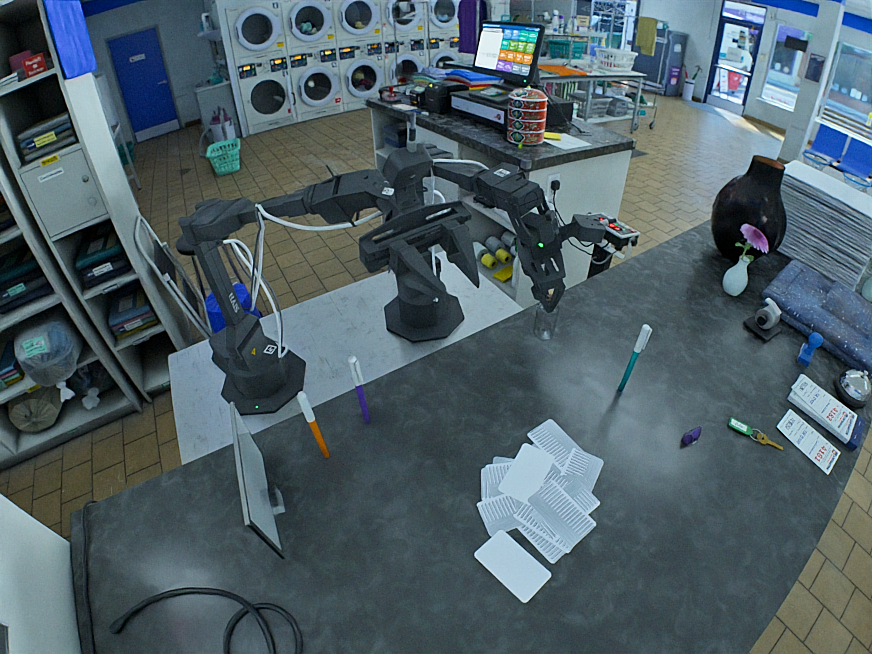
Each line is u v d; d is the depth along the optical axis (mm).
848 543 1222
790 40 5704
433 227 512
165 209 3869
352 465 575
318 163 4514
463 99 1884
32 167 1096
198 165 4892
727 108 7739
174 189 4297
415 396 670
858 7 3808
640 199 3697
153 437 1794
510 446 595
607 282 893
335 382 940
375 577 454
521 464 567
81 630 352
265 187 4067
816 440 547
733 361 700
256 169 4526
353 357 537
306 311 1134
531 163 1477
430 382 692
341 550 479
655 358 716
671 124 6142
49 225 1244
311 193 581
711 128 6236
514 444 597
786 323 776
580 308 827
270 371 871
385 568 463
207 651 366
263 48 5083
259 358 886
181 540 472
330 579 450
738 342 738
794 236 953
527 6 7825
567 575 447
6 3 737
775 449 548
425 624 410
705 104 8087
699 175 4310
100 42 5064
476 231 2159
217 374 958
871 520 1268
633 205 3589
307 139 5312
